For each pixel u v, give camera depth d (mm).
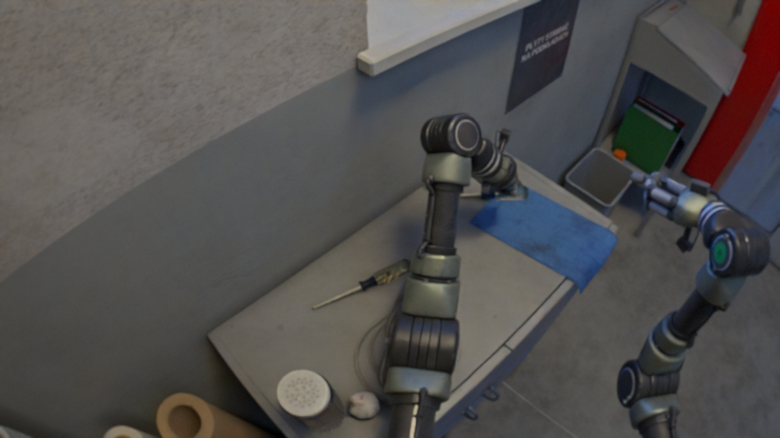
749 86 1802
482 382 748
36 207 373
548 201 973
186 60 441
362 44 627
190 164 526
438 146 687
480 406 1564
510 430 1482
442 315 633
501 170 753
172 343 683
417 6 748
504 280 837
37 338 438
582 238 899
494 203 970
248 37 485
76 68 343
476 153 699
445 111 899
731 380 1493
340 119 690
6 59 272
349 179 800
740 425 1312
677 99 2240
